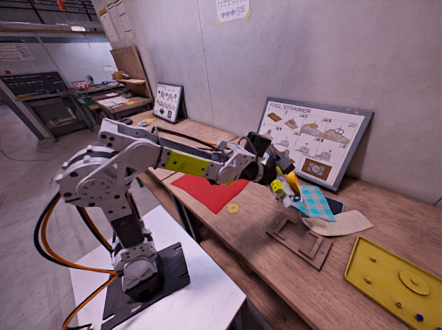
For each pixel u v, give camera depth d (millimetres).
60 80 3527
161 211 670
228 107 1154
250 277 981
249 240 567
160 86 1670
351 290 436
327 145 708
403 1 478
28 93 3314
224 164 368
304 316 410
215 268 479
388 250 507
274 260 507
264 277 480
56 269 1402
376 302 412
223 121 1261
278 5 678
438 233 541
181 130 1393
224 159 368
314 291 439
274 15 703
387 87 566
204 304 415
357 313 403
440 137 540
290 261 501
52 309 1189
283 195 464
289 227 580
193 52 1150
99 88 3611
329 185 697
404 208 619
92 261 529
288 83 789
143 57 1702
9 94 3309
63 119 3904
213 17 914
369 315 399
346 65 612
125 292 389
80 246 1545
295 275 471
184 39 1155
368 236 544
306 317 405
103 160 253
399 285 438
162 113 1645
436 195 609
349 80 625
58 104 3769
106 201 274
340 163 677
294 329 799
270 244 549
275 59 781
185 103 1529
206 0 899
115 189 265
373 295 424
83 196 243
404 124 578
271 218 630
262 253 527
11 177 2607
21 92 3257
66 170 239
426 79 507
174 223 618
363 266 475
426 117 539
